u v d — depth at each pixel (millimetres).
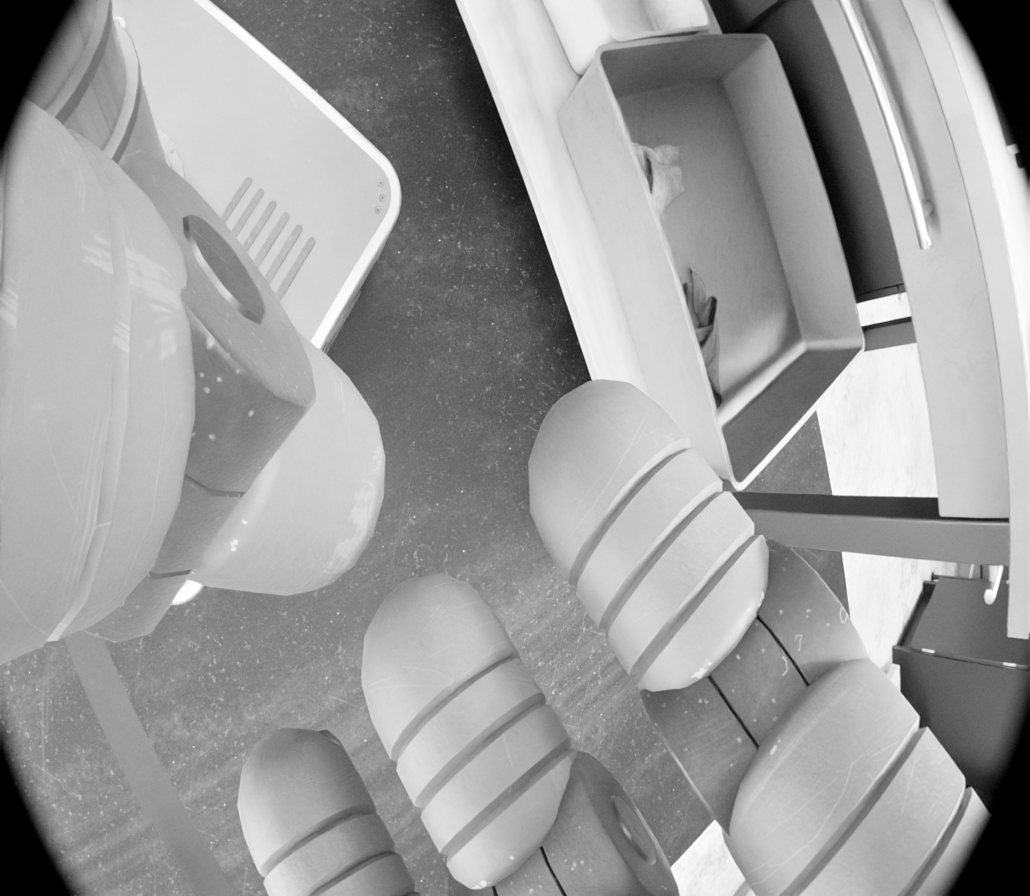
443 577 85
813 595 58
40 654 641
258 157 585
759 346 1022
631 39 750
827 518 537
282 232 600
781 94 910
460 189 996
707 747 58
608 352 865
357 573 906
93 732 681
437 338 974
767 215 1055
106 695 700
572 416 76
